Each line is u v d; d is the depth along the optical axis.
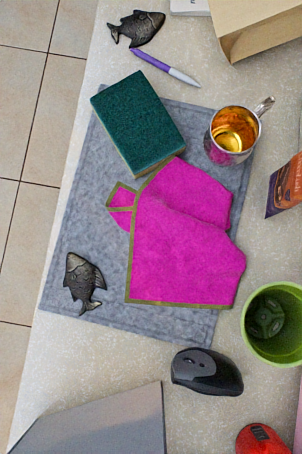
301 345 0.612
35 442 0.554
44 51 1.709
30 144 1.664
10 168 1.652
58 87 1.691
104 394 0.685
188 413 0.681
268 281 0.705
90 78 0.748
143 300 0.696
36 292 1.596
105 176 0.723
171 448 0.675
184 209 0.702
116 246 0.709
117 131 0.698
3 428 1.540
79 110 0.741
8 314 1.587
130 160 0.691
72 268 0.691
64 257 0.707
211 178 0.711
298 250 0.711
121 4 0.764
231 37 0.690
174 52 0.753
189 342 0.690
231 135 0.720
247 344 0.585
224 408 0.682
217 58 0.751
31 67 1.701
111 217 0.715
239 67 0.749
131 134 0.697
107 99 0.704
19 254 1.613
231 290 0.690
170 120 0.700
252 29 0.682
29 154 1.659
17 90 1.690
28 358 0.692
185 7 0.747
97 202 0.718
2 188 1.643
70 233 0.712
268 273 0.707
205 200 0.700
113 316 0.695
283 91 0.744
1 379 1.560
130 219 0.700
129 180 0.722
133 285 0.699
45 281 0.707
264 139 0.734
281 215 0.718
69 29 1.719
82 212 0.716
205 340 0.691
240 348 0.693
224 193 0.699
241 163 0.725
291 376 0.687
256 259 0.710
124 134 0.696
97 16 0.761
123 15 0.761
